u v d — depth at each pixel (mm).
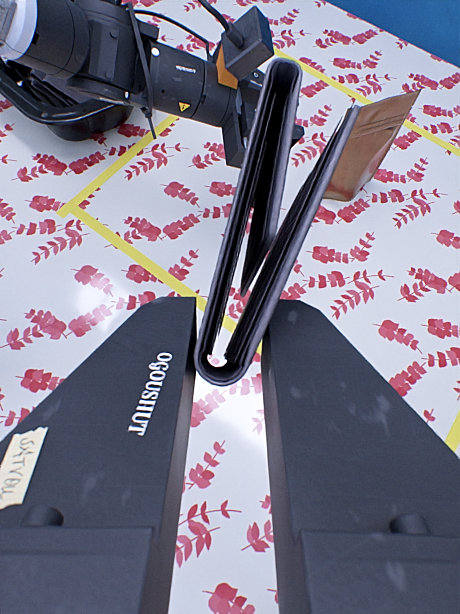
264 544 437
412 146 676
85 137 620
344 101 708
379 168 653
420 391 513
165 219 591
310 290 560
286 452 76
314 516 66
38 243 563
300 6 805
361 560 54
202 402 492
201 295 547
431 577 53
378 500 69
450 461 76
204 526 440
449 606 50
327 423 82
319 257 581
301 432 80
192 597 414
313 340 105
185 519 441
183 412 93
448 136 690
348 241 595
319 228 601
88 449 76
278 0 809
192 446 471
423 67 756
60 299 533
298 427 81
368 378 94
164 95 394
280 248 128
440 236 608
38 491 69
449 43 832
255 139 108
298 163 647
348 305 554
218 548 433
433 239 605
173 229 585
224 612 411
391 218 616
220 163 638
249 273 154
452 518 67
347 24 792
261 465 468
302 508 67
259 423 486
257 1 804
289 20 786
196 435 476
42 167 614
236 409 491
